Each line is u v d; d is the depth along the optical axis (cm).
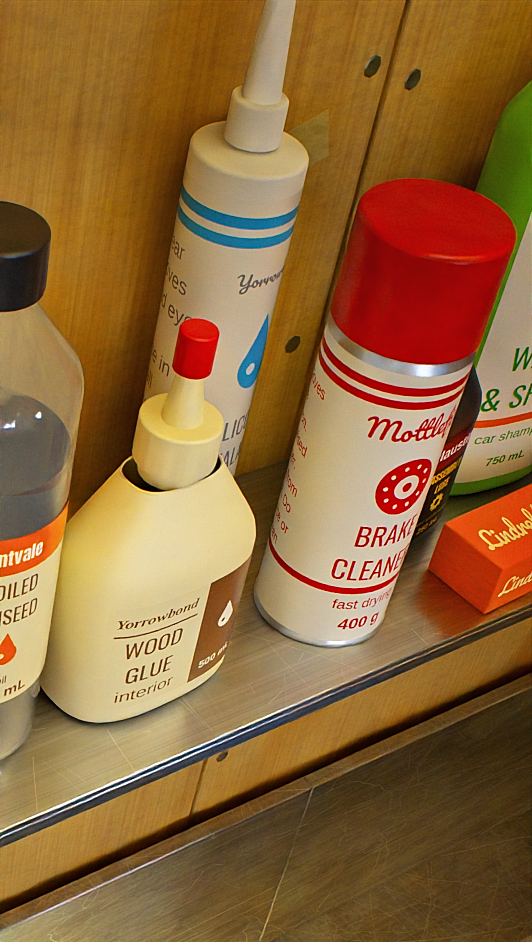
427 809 124.7
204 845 107.6
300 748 110.7
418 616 78.6
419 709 116.9
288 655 75.8
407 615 78.5
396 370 65.2
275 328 78.6
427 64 71.9
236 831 108.8
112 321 72.0
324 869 121.5
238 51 65.3
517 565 77.6
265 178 63.0
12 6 58.0
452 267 61.5
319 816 114.6
